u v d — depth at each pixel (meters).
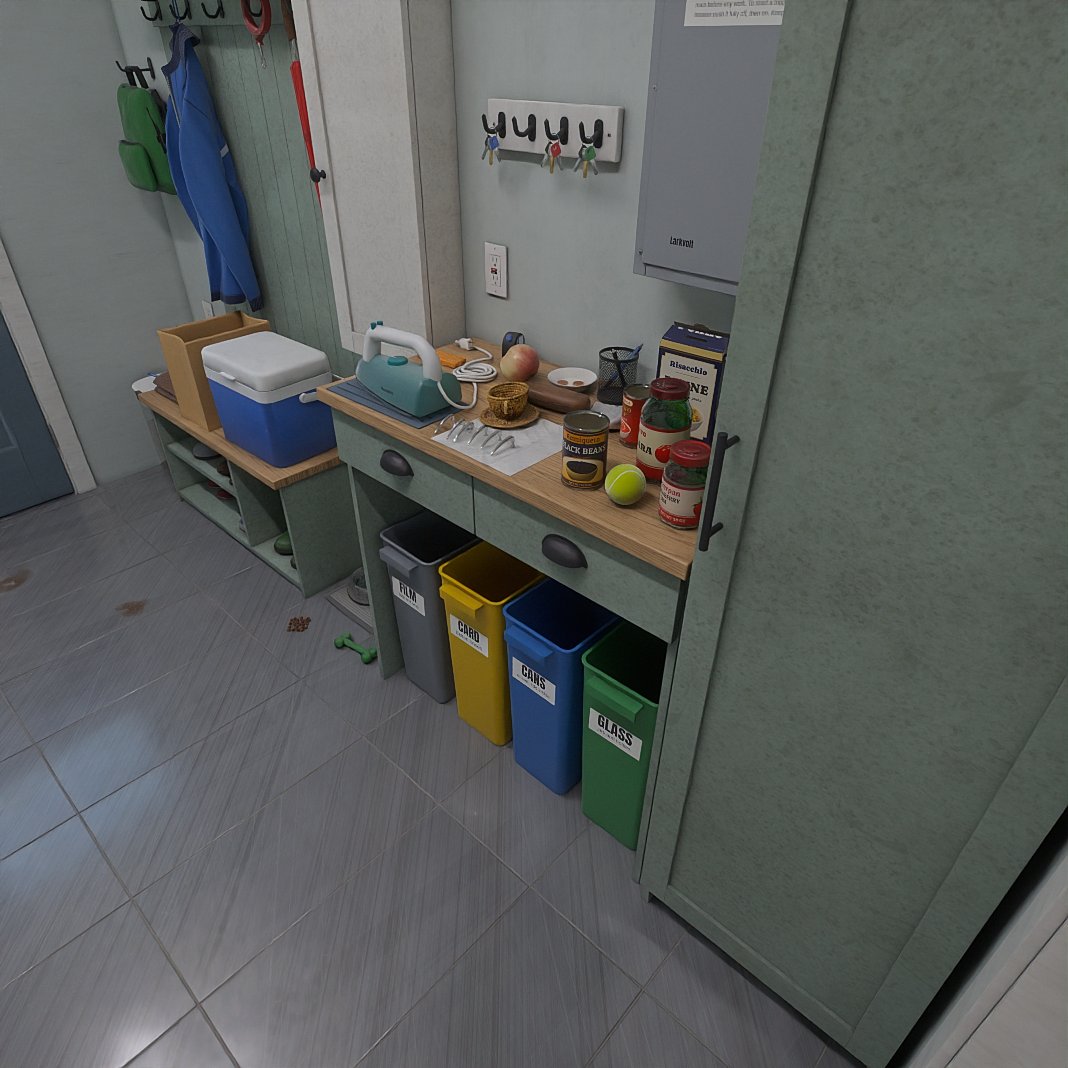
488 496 1.321
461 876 1.582
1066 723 0.753
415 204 1.597
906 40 0.615
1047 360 0.640
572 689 1.535
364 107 1.592
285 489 2.146
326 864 1.603
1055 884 0.686
